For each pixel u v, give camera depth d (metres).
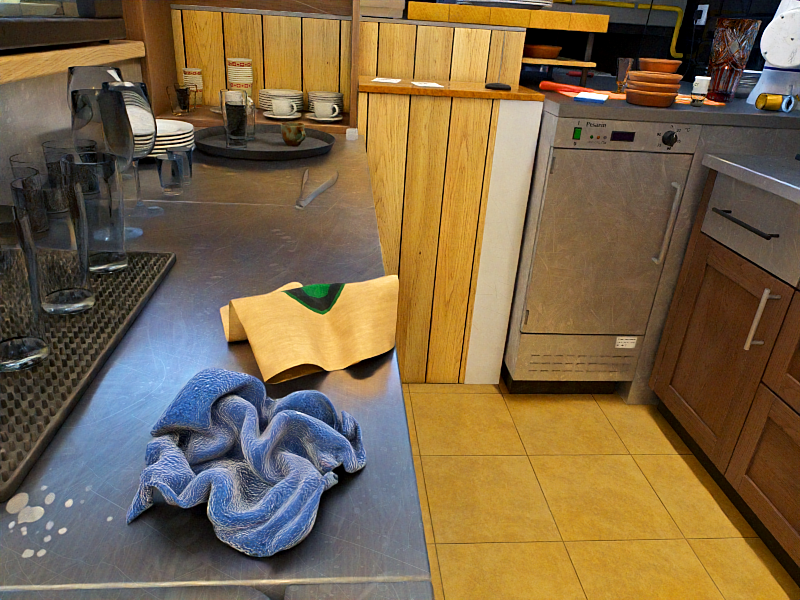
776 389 1.450
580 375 2.043
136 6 1.572
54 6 1.147
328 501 0.418
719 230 1.681
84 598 0.340
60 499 0.405
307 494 0.387
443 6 1.924
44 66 1.066
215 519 0.368
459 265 1.967
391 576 0.365
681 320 1.859
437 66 1.965
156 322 0.639
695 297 1.789
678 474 1.793
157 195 1.066
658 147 1.715
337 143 1.606
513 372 2.028
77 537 0.378
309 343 0.563
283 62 1.922
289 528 0.371
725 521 1.628
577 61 2.065
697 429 1.765
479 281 1.998
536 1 1.959
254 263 0.806
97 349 0.564
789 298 1.414
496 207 1.889
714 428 1.698
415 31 1.914
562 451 1.858
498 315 2.061
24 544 0.370
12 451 0.439
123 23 1.455
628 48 3.327
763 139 1.732
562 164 1.715
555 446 1.878
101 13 1.323
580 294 1.905
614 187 1.757
